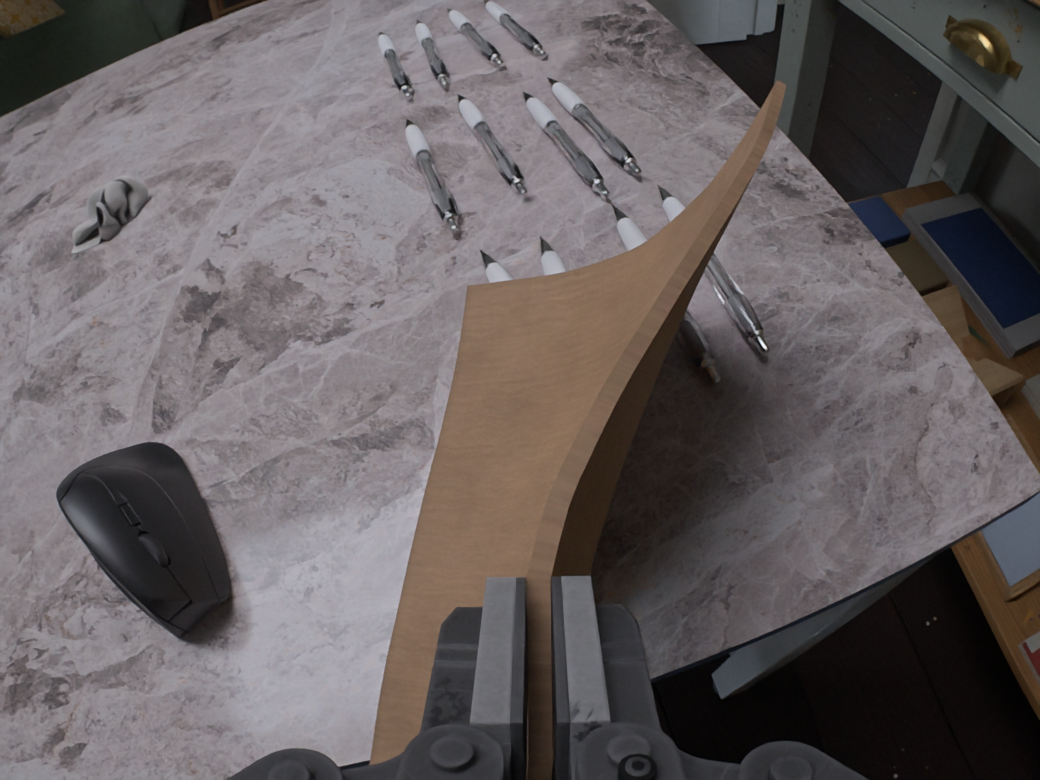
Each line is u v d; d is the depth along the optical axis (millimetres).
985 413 298
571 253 387
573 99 455
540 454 294
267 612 287
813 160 1547
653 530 290
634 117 456
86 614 291
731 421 315
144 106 580
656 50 509
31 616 292
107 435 354
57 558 311
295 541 306
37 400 377
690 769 71
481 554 280
